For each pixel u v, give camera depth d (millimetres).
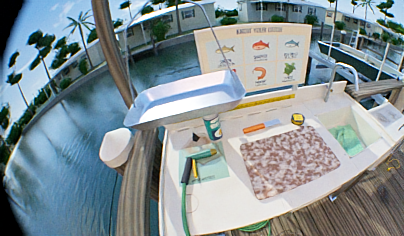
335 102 857
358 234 827
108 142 464
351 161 530
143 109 414
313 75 4471
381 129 648
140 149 543
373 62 3207
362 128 750
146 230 303
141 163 488
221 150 623
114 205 1472
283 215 1122
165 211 410
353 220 951
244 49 558
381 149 547
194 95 459
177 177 522
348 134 795
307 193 457
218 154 608
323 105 835
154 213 1531
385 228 758
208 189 488
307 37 586
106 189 1640
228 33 497
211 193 477
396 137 689
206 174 536
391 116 854
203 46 503
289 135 655
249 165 550
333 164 520
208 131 610
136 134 615
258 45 562
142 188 406
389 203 945
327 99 846
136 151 533
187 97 453
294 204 432
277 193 458
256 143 631
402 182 1063
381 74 2449
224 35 498
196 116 362
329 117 827
